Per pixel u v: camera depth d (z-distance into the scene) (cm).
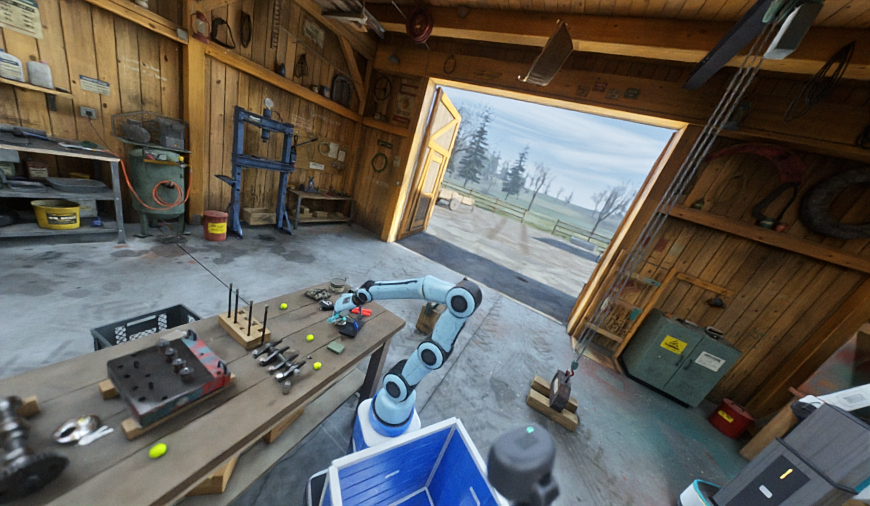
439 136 551.8
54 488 53.4
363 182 539.5
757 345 302.7
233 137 343.1
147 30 249.0
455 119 597.8
